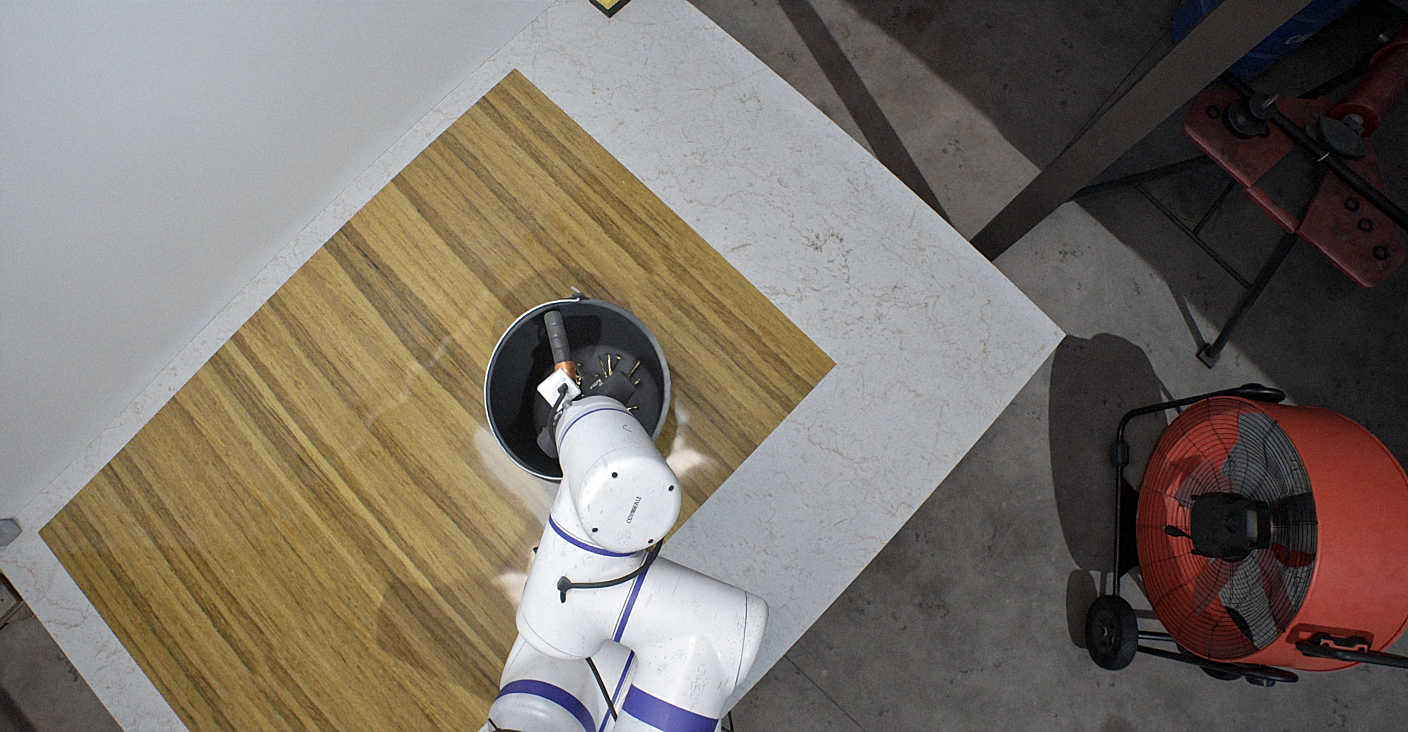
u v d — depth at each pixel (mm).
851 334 1423
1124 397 2149
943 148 2298
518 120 1511
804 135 1499
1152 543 1960
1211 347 2123
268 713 1302
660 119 1508
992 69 2350
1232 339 2178
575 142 1500
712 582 746
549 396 834
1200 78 1078
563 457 755
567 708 986
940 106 2325
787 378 1408
